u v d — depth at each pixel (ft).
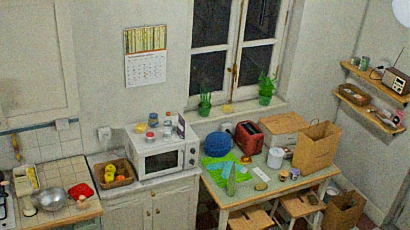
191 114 10.929
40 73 7.106
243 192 9.699
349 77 12.293
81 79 8.675
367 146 12.141
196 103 11.011
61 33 6.849
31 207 7.980
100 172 9.319
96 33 8.250
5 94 7.032
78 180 8.981
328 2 10.409
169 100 9.992
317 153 9.982
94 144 9.761
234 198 9.511
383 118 11.001
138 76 9.199
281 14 10.561
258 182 10.028
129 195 9.169
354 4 10.839
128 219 9.597
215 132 10.815
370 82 10.717
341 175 13.452
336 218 11.329
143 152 8.711
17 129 8.636
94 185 9.229
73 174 9.135
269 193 9.717
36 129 8.839
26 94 7.206
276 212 12.535
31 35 6.669
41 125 8.837
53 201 8.379
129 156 9.564
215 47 10.263
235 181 9.277
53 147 9.282
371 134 11.898
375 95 11.465
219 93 11.162
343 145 13.136
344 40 11.444
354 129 12.527
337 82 12.325
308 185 10.603
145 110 9.851
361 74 11.001
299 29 10.505
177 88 9.895
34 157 9.207
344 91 11.779
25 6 6.370
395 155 11.185
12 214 7.976
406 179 11.125
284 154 10.739
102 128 9.569
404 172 10.988
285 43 11.172
